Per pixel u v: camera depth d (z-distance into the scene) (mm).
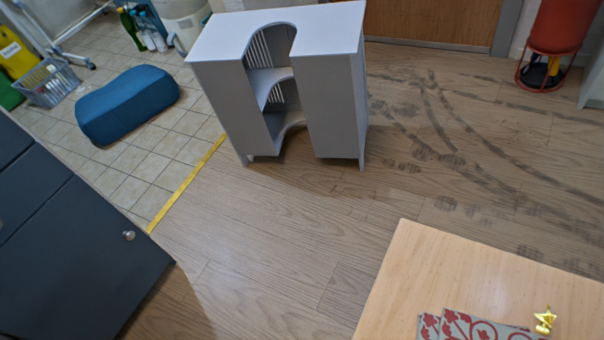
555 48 1441
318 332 1183
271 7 1872
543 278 339
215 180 1684
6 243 873
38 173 891
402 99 1760
